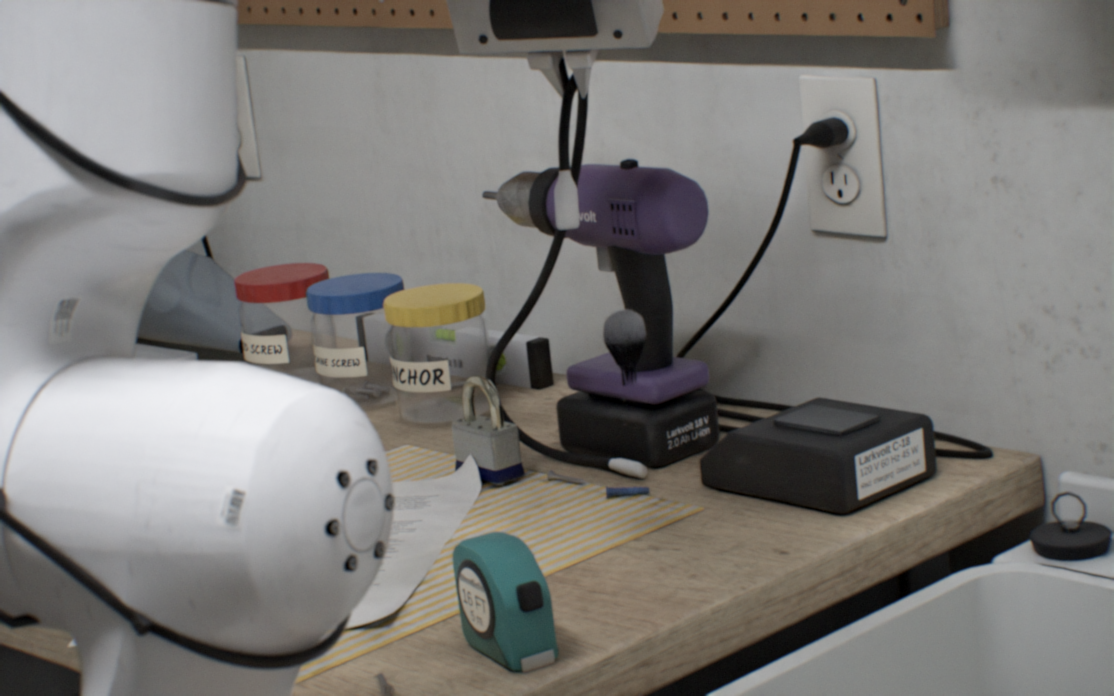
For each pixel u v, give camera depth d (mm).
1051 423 1693
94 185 922
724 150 1855
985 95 1666
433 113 2096
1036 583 1594
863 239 1776
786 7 1745
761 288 1862
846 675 1513
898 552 1601
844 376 1822
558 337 2047
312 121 2224
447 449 1863
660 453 1751
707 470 1691
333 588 912
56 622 953
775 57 1795
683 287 1924
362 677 1426
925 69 1697
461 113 2069
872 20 1691
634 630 1452
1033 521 1725
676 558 1567
